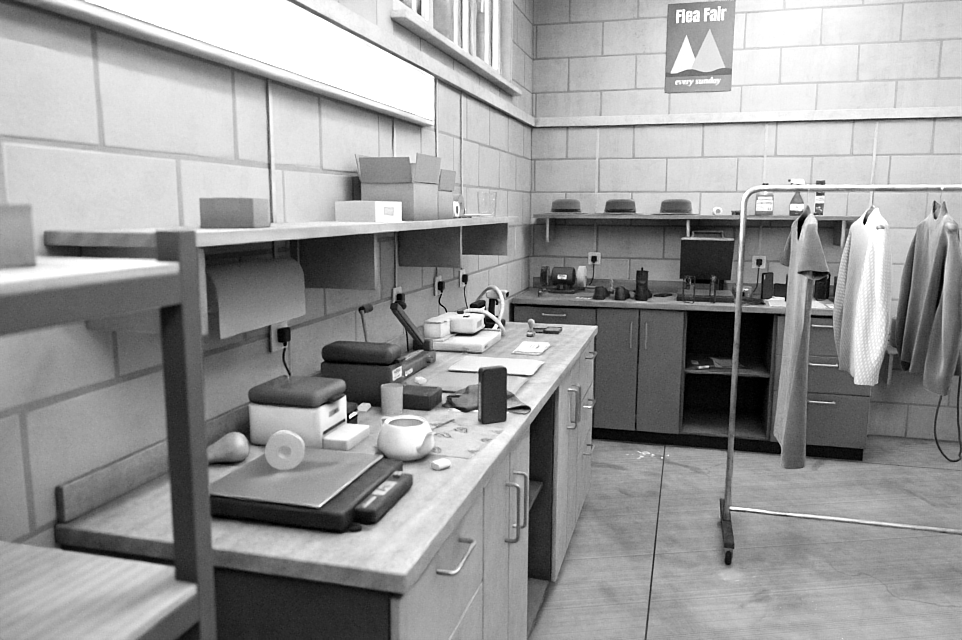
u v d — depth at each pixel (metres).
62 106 1.341
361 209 2.172
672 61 4.949
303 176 2.188
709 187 5.003
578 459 3.300
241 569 1.264
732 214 4.891
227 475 1.474
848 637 2.617
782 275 4.961
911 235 4.727
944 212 2.873
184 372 0.946
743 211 3.129
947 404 4.811
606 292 4.849
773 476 4.187
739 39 4.828
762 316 5.016
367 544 1.287
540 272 5.386
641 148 5.082
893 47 4.608
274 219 2.028
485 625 1.772
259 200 1.533
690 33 4.896
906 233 4.733
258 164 1.961
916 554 3.249
